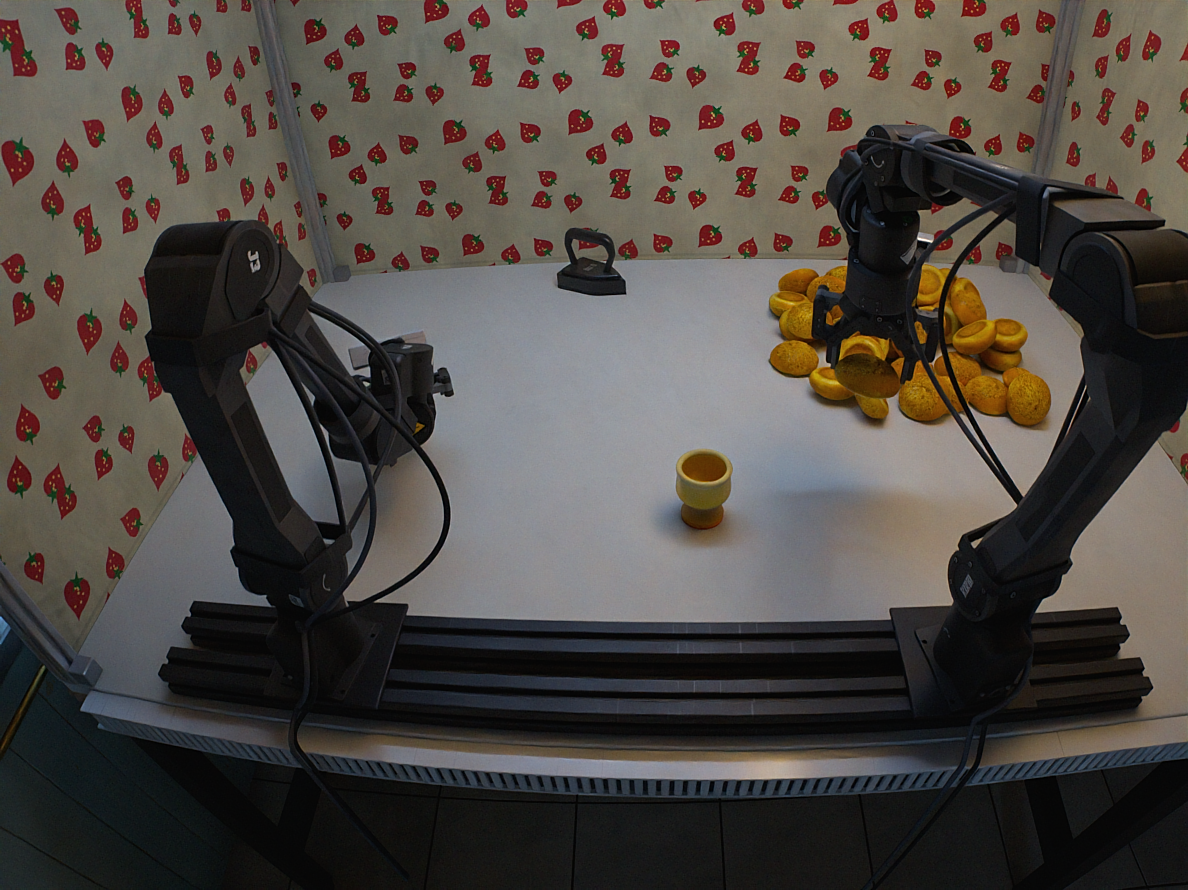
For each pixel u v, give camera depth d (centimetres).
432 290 139.1
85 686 72.0
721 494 81.3
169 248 44.9
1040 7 98.6
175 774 89.4
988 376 99.1
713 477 86.2
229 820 100.1
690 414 102.3
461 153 129.7
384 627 71.7
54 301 72.0
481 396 109.6
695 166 128.2
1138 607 69.1
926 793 136.0
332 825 141.0
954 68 109.1
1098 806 125.6
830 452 93.9
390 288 141.8
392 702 65.6
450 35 114.4
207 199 103.2
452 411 107.3
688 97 119.5
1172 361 33.9
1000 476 57.5
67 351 75.0
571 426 102.2
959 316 104.9
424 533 88.2
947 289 51.1
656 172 129.7
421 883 131.0
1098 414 38.8
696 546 83.3
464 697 65.6
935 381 59.5
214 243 43.6
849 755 62.1
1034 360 107.4
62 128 69.2
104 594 81.9
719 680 65.0
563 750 65.4
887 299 65.5
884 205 62.3
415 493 94.0
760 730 63.6
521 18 111.9
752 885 126.4
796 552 81.3
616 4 109.2
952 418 97.5
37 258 68.3
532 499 91.4
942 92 112.5
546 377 112.2
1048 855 103.9
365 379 76.0
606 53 115.3
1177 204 80.6
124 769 98.9
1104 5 89.7
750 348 114.4
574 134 125.9
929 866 123.7
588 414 104.1
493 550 85.2
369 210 138.5
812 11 106.4
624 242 139.9
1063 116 107.8
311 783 126.4
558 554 84.0
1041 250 39.4
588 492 91.7
